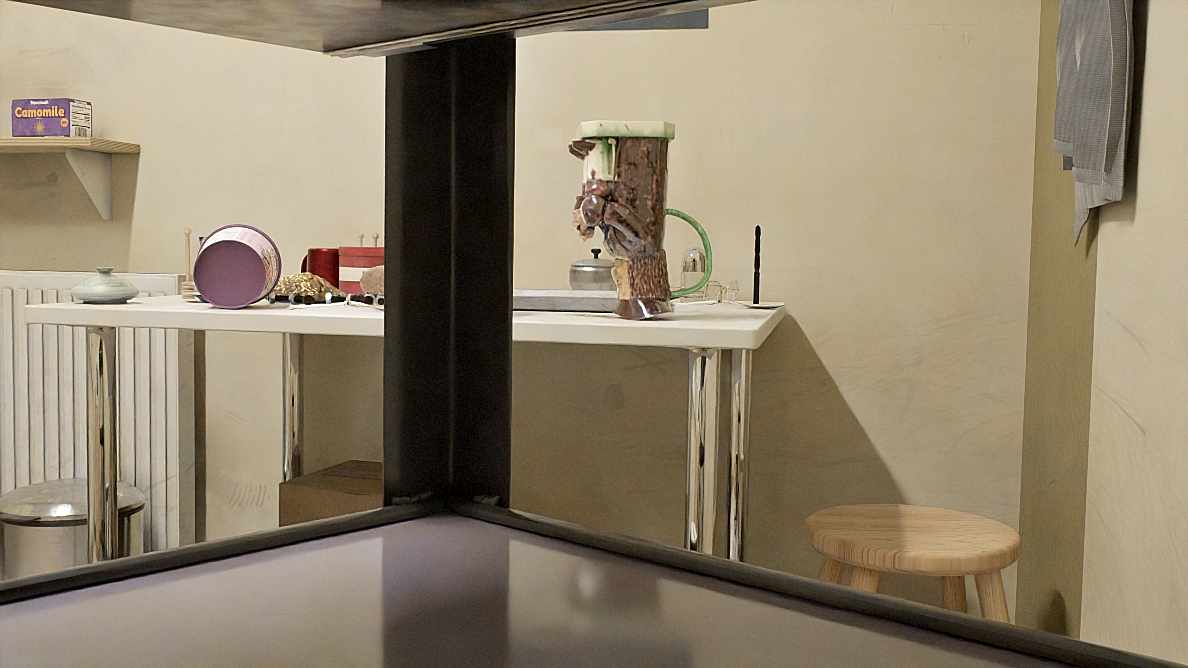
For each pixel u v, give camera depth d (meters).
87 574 0.537
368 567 0.577
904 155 2.004
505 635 0.479
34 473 2.285
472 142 0.698
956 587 1.701
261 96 2.246
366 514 0.659
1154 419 1.181
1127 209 1.318
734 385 1.988
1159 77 1.202
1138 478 1.235
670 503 2.125
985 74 1.969
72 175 2.341
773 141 2.049
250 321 1.479
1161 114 1.190
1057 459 1.679
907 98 1.997
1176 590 1.089
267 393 2.280
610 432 2.141
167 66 2.283
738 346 1.352
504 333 0.685
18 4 2.344
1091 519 1.450
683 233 2.091
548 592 0.540
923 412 2.023
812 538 1.590
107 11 0.570
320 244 2.238
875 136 2.012
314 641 0.468
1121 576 1.294
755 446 2.087
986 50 1.966
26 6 2.340
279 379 2.273
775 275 2.062
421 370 0.699
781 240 2.056
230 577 0.556
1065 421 1.630
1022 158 1.964
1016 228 1.973
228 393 2.298
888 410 2.035
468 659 0.451
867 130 2.014
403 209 0.682
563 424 2.159
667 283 1.488
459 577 0.562
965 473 2.014
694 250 1.937
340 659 0.448
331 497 1.937
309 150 2.232
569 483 2.163
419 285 0.694
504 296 0.684
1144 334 1.229
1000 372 1.992
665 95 2.083
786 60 2.036
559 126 2.127
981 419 2.003
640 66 2.090
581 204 1.494
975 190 1.983
